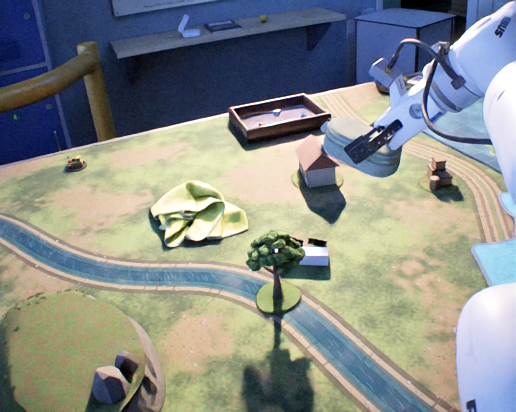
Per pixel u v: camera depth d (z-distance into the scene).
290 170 1.170
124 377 0.599
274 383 0.636
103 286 0.842
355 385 0.620
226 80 3.055
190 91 2.995
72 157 1.339
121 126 2.916
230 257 0.891
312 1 3.058
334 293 0.783
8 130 2.239
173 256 0.907
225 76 3.042
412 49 2.603
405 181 1.079
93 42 1.853
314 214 0.994
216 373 0.658
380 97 1.556
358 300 0.764
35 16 2.101
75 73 1.707
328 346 0.686
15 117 2.227
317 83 3.310
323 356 0.670
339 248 0.888
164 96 2.945
